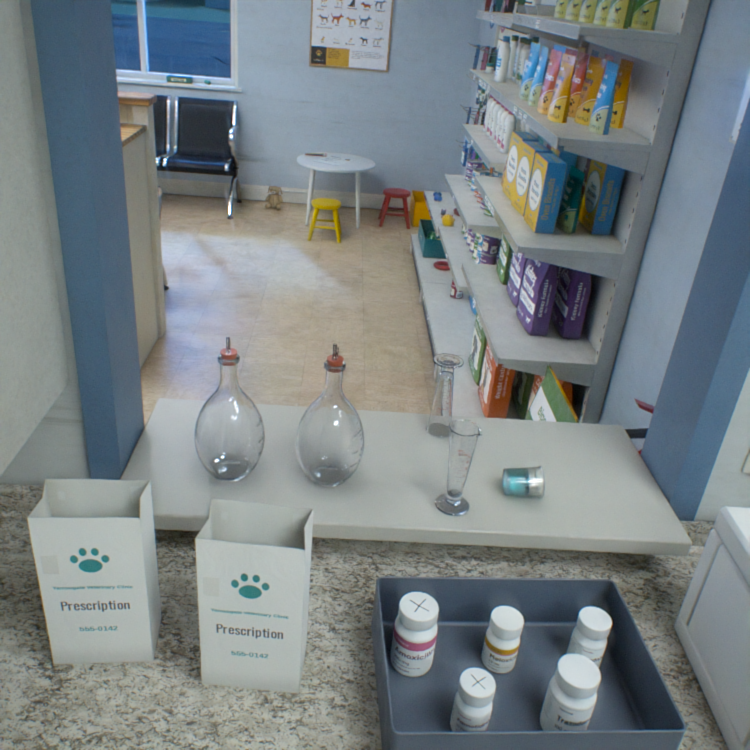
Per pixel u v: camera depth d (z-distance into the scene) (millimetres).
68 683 921
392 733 800
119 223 1078
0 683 913
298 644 894
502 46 3361
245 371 3581
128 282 1143
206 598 866
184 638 996
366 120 6016
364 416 1378
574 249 2341
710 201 1938
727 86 1887
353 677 962
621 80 2389
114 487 909
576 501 1195
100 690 915
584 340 2700
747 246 1028
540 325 2682
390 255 5287
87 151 932
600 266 2361
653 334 2236
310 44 5725
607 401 2575
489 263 3543
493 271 3295
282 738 877
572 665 874
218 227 5555
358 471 1222
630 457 1324
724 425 1140
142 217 3391
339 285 4689
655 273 2248
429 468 1245
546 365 2528
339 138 6081
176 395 3330
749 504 1230
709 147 1961
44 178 959
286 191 6272
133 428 1225
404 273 4978
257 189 6261
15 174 873
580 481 1246
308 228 5707
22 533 1152
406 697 936
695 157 2037
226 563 839
